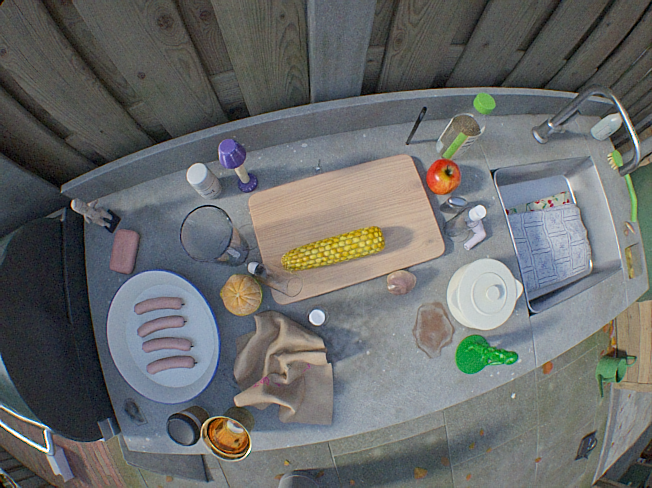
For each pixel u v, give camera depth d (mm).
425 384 563
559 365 1445
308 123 588
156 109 509
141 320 565
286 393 510
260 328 532
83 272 583
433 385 563
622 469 1179
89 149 553
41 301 421
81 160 553
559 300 606
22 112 309
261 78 524
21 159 450
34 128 368
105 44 305
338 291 593
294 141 647
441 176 575
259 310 583
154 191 620
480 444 1362
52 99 338
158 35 342
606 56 472
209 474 1296
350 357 571
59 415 345
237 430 522
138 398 536
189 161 605
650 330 1080
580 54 498
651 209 673
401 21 437
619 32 339
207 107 561
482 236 601
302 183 611
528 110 665
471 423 1388
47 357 380
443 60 581
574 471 1273
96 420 457
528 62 564
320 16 377
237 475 1306
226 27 378
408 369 568
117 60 350
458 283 521
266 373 540
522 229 750
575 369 1438
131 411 529
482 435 1372
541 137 658
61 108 373
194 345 561
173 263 594
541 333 584
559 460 1309
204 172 533
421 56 540
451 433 1378
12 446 1034
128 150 601
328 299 590
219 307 581
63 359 430
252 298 531
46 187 471
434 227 602
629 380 1225
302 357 523
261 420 542
